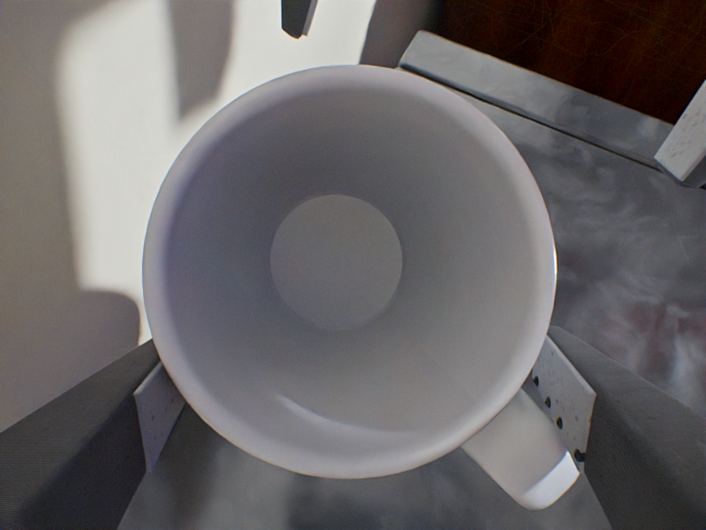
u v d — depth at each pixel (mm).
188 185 110
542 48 444
